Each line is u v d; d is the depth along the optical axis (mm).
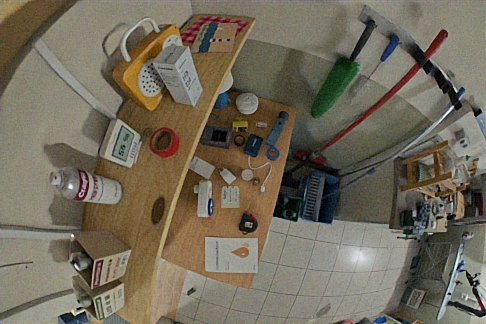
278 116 723
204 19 388
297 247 1335
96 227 219
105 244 175
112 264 163
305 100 700
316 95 644
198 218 614
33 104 83
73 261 105
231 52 336
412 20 152
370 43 324
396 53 295
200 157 688
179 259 561
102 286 145
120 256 182
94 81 208
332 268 1255
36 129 103
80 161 224
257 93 762
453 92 188
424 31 146
